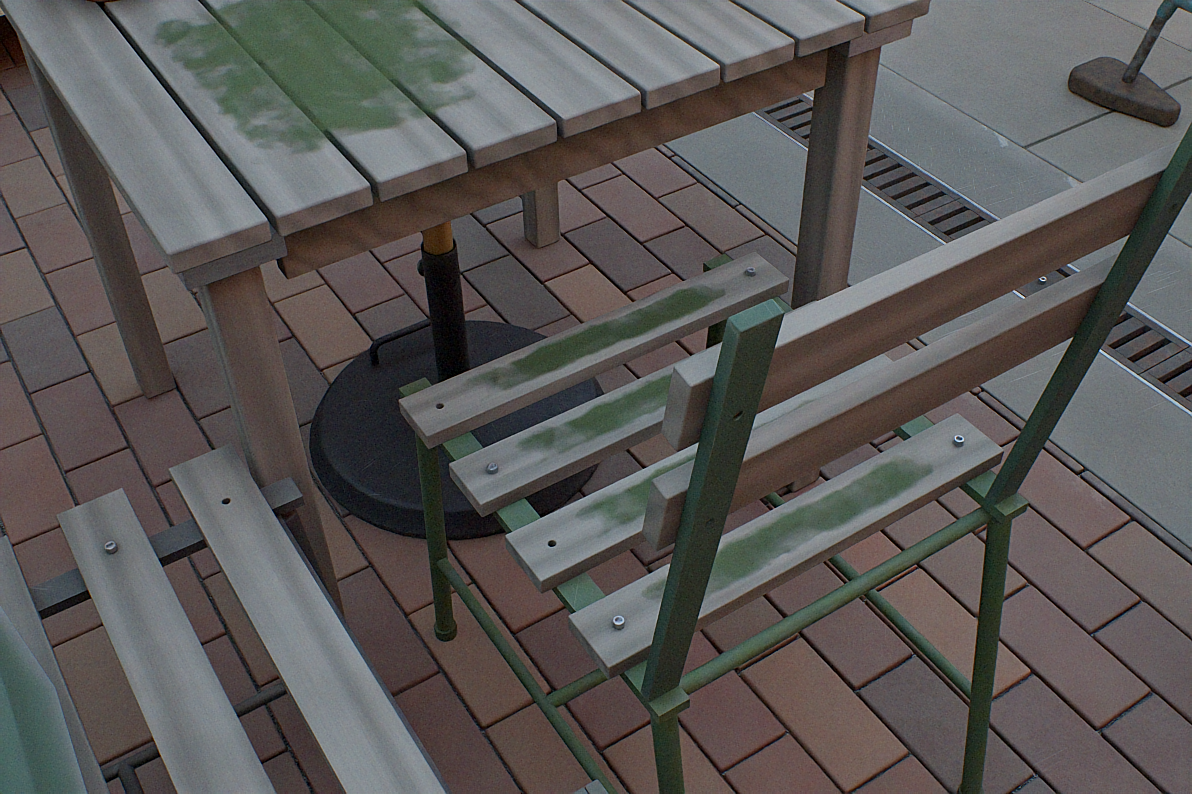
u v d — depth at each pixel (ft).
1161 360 6.368
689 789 4.647
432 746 4.799
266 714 4.914
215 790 3.030
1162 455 5.872
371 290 6.895
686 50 3.898
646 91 3.731
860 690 4.959
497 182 3.776
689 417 2.358
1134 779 4.645
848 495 3.709
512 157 3.753
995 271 2.661
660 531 2.652
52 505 5.749
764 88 4.171
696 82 3.811
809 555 3.545
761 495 2.813
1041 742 4.769
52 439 6.069
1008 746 4.790
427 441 3.941
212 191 3.357
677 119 4.034
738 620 5.215
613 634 3.355
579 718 4.883
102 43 4.003
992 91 8.398
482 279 6.955
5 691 2.748
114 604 3.453
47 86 5.108
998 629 4.063
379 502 5.554
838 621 5.200
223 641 5.175
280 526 3.656
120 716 4.914
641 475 3.782
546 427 3.941
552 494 5.630
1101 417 6.067
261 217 3.263
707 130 8.070
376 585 5.378
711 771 4.701
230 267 3.325
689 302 4.391
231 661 5.101
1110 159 7.758
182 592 5.365
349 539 5.575
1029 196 7.469
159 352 6.143
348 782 3.042
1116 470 5.806
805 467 2.840
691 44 3.957
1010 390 6.219
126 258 5.753
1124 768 4.680
